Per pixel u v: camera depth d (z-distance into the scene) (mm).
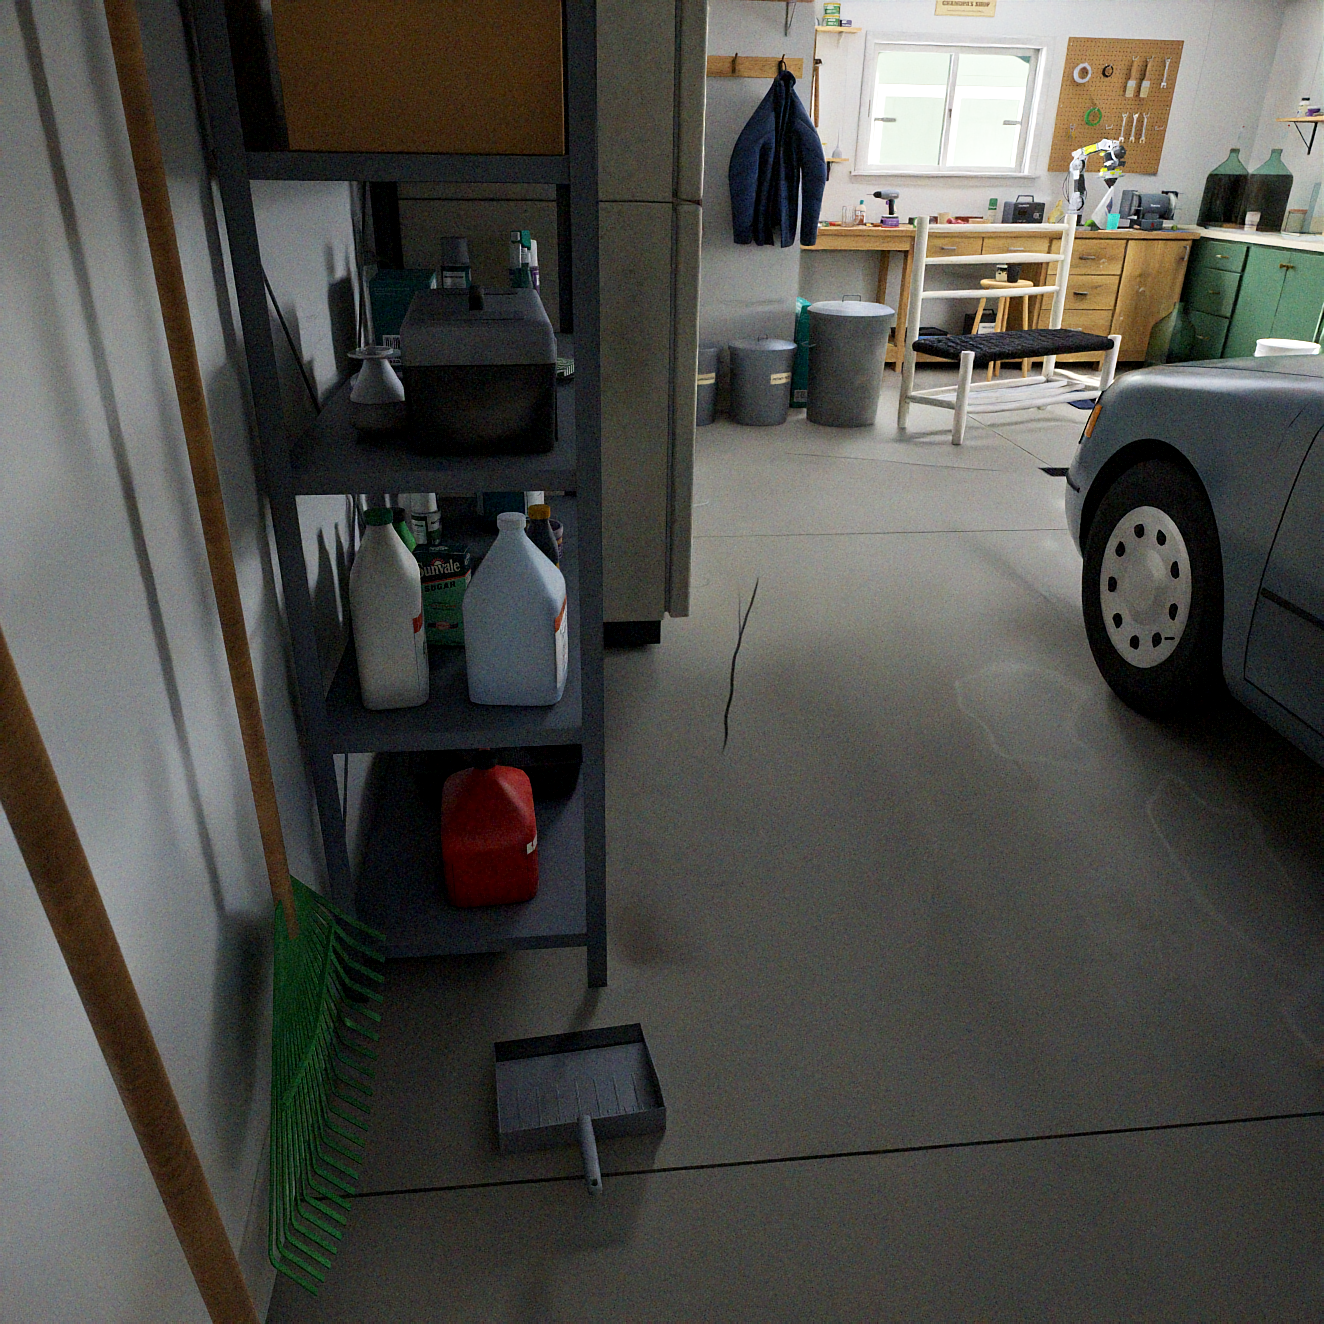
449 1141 1514
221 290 1243
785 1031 1715
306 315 1685
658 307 2607
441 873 1885
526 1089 1596
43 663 781
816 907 2000
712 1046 1684
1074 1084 1625
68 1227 788
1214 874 2111
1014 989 1810
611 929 1934
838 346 5360
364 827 2036
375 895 1827
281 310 1525
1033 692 2821
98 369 894
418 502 2023
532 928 1755
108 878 880
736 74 5116
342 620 1892
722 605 3333
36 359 785
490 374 1402
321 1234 1381
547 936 1742
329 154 1198
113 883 889
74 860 589
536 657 1585
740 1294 1317
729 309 5627
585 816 1639
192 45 1166
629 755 2494
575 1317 1288
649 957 1868
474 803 1771
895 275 7306
